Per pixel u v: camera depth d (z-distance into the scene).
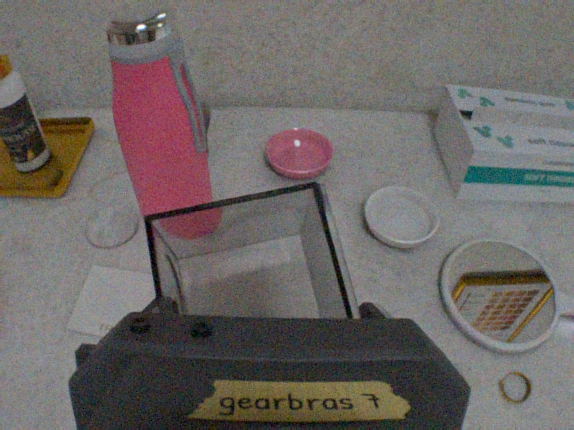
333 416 0.090
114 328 0.129
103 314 0.372
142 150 0.338
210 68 0.558
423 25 0.505
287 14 0.503
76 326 0.362
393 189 0.458
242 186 0.484
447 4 0.482
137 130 0.325
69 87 0.574
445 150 0.512
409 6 0.488
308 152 0.517
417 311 0.382
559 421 0.301
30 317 0.366
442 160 0.519
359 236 0.439
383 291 0.397
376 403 0.095
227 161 0.511
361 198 0.474
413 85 0.569
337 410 0.092
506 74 0.546
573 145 0.438
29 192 0.459
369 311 0.188
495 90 0.504
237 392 0.098
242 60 0.549
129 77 0.300
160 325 0.127
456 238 0.439
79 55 0.538
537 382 0.329
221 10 0.499
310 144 0.522
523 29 0.495
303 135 0.522
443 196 0.478
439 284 0.401
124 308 0.377
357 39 0.524
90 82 0.570
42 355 0.342
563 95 0.561
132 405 0.090
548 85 0.552
